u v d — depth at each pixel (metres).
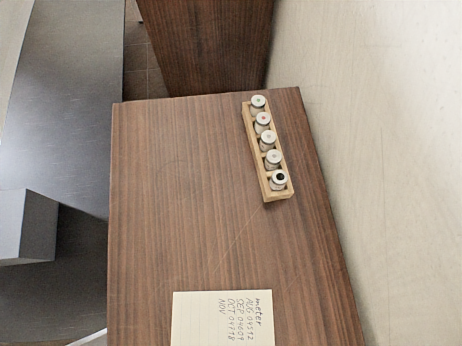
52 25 1.301
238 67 0.760
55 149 1.062
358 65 0.326
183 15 0.586
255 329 0.348
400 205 0.280
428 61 0.219
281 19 0.619
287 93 0.484
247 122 0.428
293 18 0.537
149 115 0.464
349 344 0.346
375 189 0.323
